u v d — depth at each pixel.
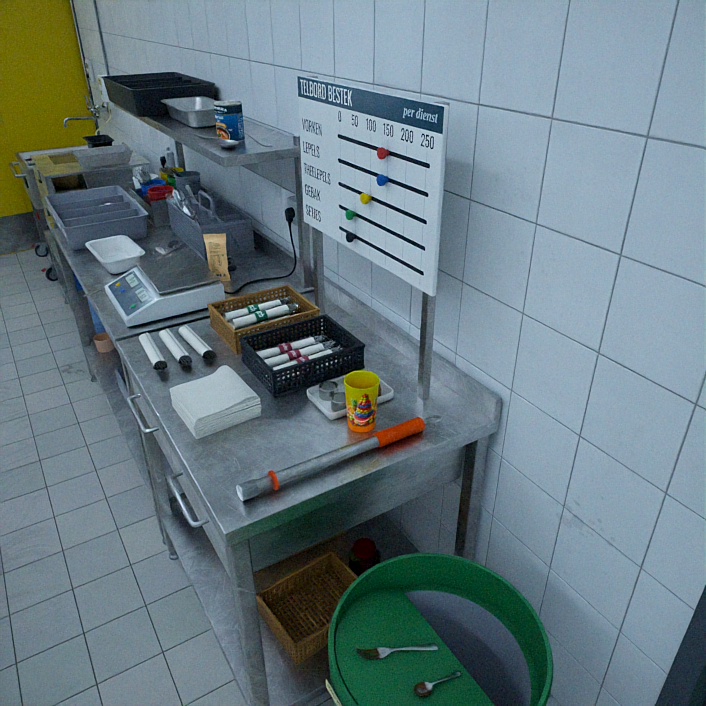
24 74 4.502
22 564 2.239
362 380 1.445
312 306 1.850
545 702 1.093
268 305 1.898
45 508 2.483
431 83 1.386
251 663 1.406
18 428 2.944
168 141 3.311
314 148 1.653
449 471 1.547
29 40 4.438
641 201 1.020
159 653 1.933
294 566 1.947
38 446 2.825
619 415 1.178
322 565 1.905
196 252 2.435
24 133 4.651
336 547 2.012
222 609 1.813
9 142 4.615
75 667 1.894
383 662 1.195
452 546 1.855
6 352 3.573
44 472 2.670
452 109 1.350
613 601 1.326
